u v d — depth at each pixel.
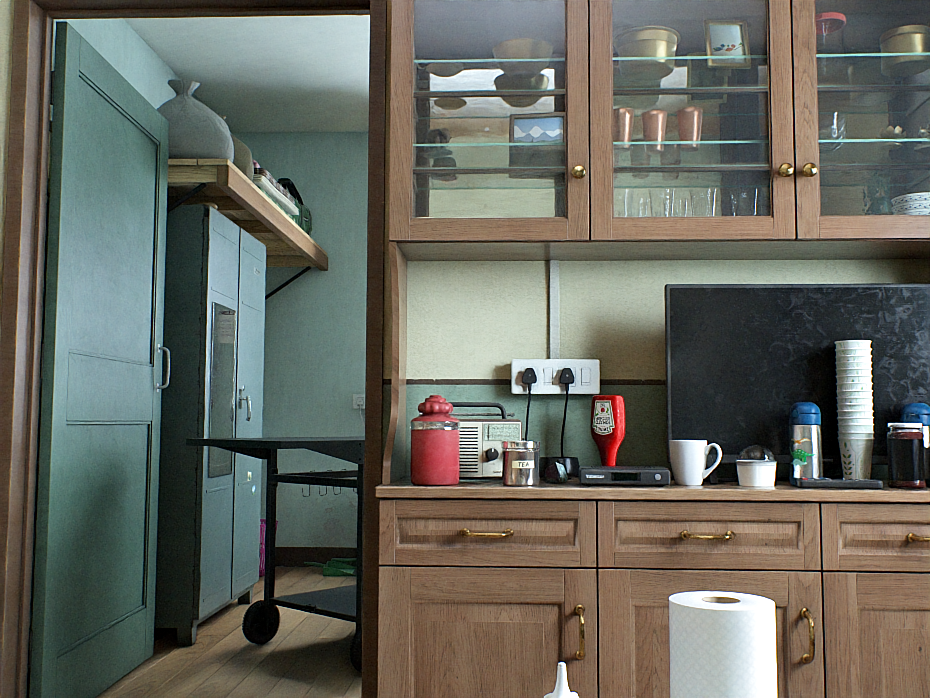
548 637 2.079
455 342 2.541
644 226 2.259
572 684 2.065
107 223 3.145
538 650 2.075
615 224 2.262
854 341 2.209
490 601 2.089
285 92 5.283
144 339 3.502
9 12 2.675
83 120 2.950
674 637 1.147
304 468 5.838
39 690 2.653
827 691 2.039
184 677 3.304
